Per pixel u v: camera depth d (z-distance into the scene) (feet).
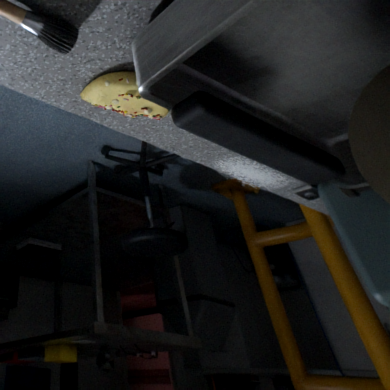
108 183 8.325
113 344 6.514
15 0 0.861
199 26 0.700
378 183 0.625
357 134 0.673
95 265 6.203
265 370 8.844
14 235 9.274
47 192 8.794
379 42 0.877
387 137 0.637
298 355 6.191
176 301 8.087
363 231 1.336
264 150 0.867
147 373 18.287
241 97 1.042
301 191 1.555
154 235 5.643
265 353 9.689
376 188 0.625
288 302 10.599
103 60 1.010
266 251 10.236
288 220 9.597
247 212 7.660
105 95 1.054
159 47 0.785
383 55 0.908
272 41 0.880
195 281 7.939
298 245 9.135
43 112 6.260
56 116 6.342
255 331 9.915
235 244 11.224
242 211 7.695
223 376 10.225
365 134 0.663
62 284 15.502
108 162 7.566
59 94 1.132
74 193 8.797
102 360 7.496
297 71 0.958
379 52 0.901
